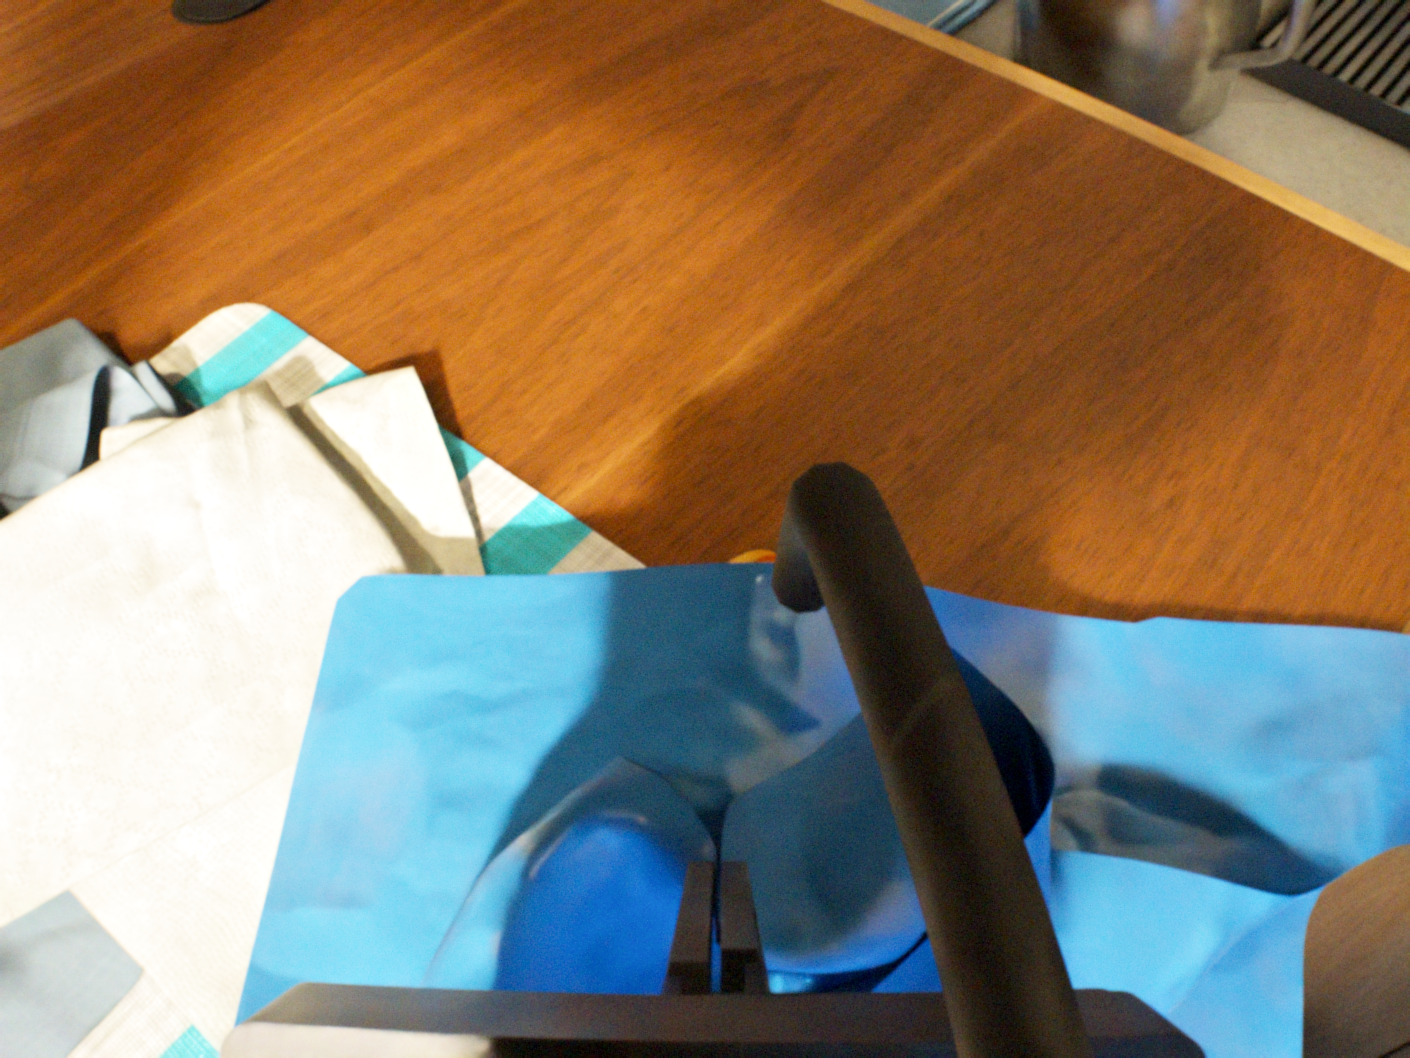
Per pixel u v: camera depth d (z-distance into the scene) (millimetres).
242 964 296
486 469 387
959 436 383
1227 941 266
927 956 229
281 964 286
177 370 424
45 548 329
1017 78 489
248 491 350
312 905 291
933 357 403
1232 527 357
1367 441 371
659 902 248
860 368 402
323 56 535
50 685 317
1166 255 424
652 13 533
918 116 477
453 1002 130
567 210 458
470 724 301
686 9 533
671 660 297
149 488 342
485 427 399
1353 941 865
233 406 364
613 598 312
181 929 297
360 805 300
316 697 322
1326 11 630
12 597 320
